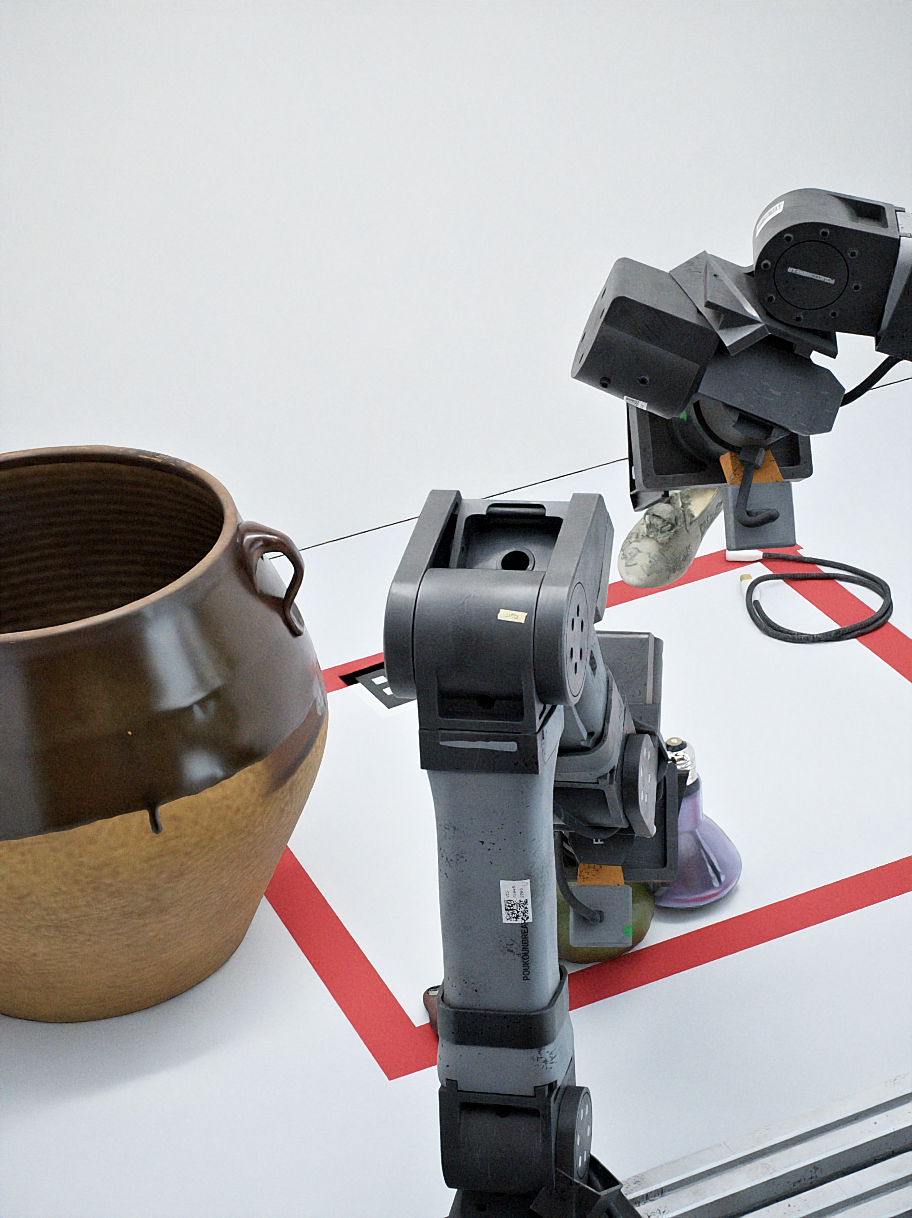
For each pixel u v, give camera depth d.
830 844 1.847
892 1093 1.552
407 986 1.748
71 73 2.043
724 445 1.490
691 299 1.449
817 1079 1.632
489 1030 1.321
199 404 2.202
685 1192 1.494
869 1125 1.530
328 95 2.138
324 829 1.918
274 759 1.664
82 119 2.062
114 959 1.682
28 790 1.589
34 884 1.607
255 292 2.182
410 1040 1.698
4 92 2.028
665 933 1.774
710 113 2.290
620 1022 1.696
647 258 2.323
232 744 1.636
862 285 1.414
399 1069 1.674
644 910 1.740
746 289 1.451
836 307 1.421
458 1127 1.341
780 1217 1.470
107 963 1.684
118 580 1.884
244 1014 1.737
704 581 2.189
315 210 2.174
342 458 2.279
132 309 2.143
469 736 1.270
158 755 1.606
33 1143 1.643
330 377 2.243
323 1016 1.728
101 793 1.596
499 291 2.276
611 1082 1.646
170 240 2.133
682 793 1.717
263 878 1.735
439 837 1.302
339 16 2.114
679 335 1.429
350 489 2.295
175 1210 1.578
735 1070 1.646
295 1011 1.735
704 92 2.279
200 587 1.629
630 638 1.573
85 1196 1.596
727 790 1.917
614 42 2.224
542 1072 1.323
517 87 2.204
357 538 2.309
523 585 1.259
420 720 1.273
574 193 2.267
